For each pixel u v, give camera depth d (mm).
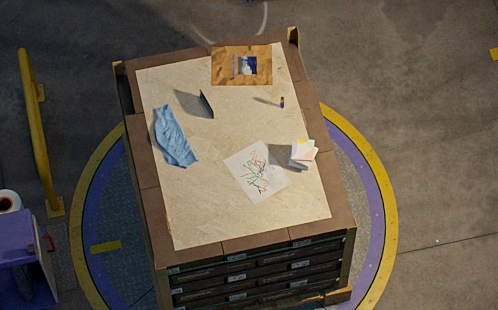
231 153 5791
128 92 6104
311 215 5632
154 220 5629
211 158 5779
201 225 5614
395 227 6581
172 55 6058
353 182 6709
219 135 5838
